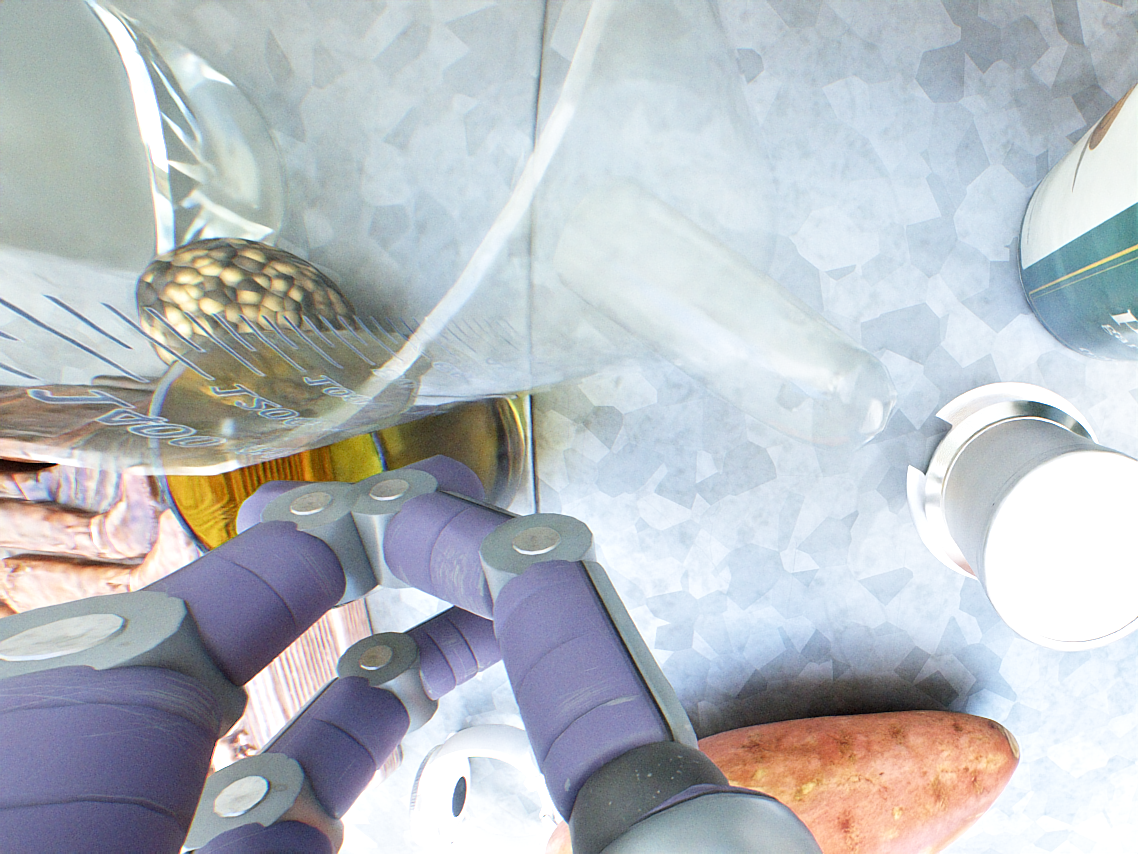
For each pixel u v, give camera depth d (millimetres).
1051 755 278
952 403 223
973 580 246
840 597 242
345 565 101
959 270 209
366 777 110
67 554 150
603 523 222
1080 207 143
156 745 60
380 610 222
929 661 256
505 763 250
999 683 263
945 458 209
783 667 249
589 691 80
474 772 249
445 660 133
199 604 74
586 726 76
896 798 205
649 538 226
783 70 182
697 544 229
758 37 177
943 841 215
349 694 112
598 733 76
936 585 245
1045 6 183
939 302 212
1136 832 301
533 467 214
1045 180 185
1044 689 266
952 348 217
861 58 183
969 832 288
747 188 128
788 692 253
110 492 146
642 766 74
